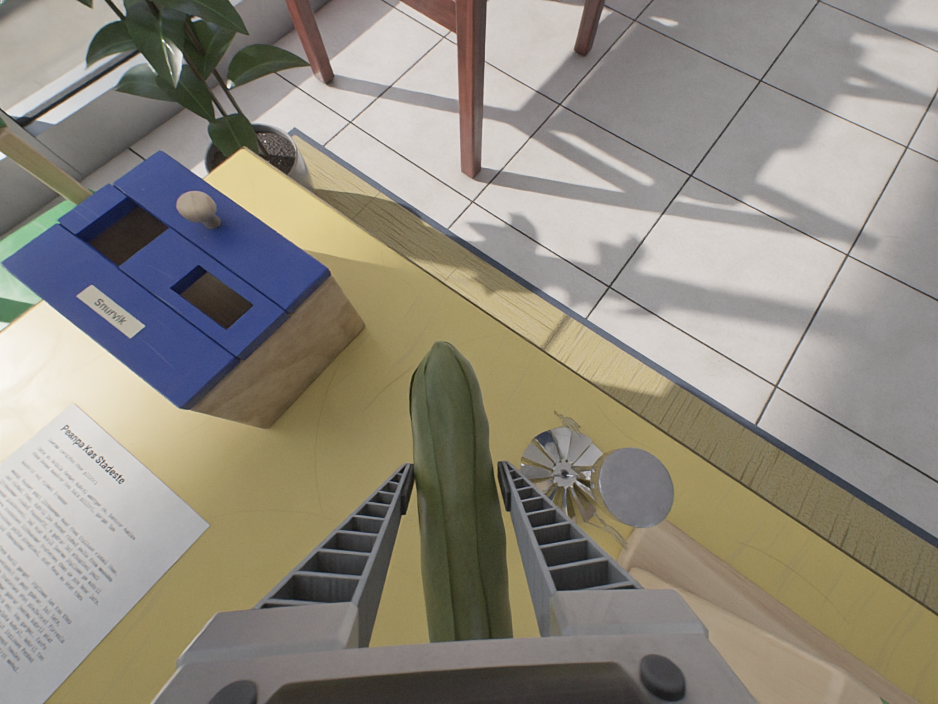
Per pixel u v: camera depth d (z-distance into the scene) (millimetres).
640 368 915
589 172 1103
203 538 328
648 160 1122
